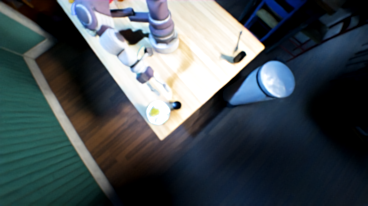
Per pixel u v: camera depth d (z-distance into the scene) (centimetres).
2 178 56.6
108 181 111.8
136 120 125.4
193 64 47.3
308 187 116.7
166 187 113.1
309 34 105.6
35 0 154.8
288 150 124.2
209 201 111.6
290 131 128.6
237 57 43.4
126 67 46.1
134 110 127.4
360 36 163.7
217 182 115.6
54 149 90.0
